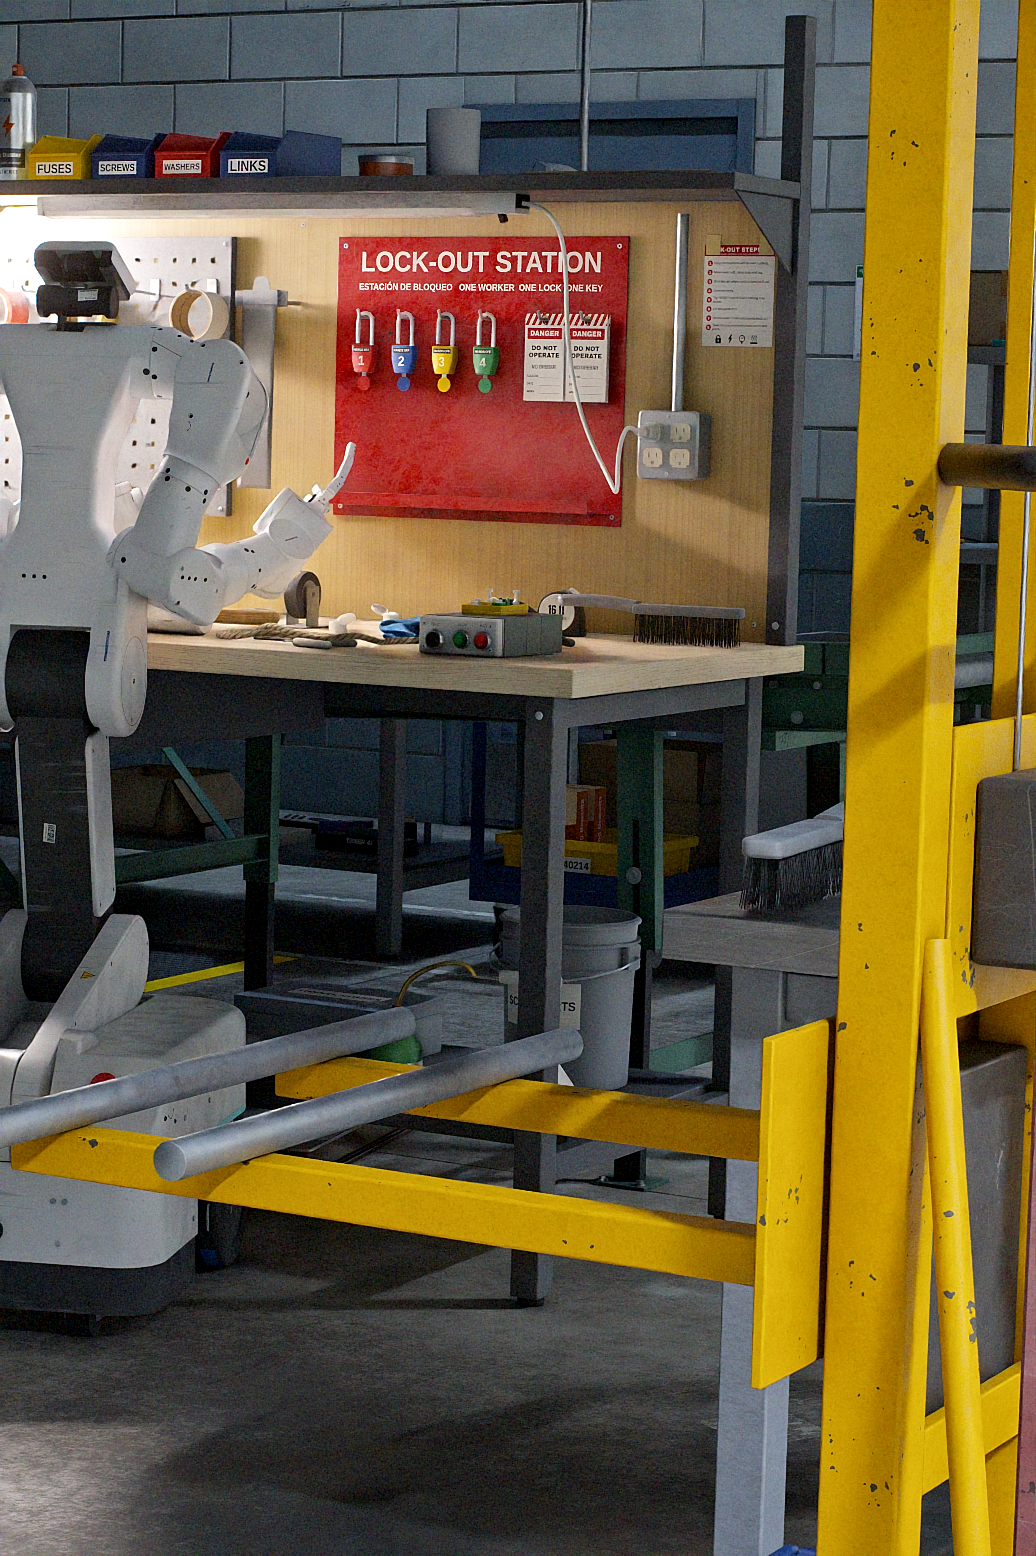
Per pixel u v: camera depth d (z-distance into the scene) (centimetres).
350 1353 469.2
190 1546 387.7
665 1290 507.6
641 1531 397.2
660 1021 734.1
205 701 549.2
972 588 985.2
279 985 575.4
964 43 196.2
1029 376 207.5
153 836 860.3
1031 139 216.0
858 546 199.7
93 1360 462.2
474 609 505.8
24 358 497.6
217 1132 215.0
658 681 502.6
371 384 573.8
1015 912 204.3
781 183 528.3
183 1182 221.0
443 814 1074.4
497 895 796.8
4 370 498.0
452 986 771.9
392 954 805.9
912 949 200.0
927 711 198.6
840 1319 203.9
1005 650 219.3
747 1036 287.0
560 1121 243.1
